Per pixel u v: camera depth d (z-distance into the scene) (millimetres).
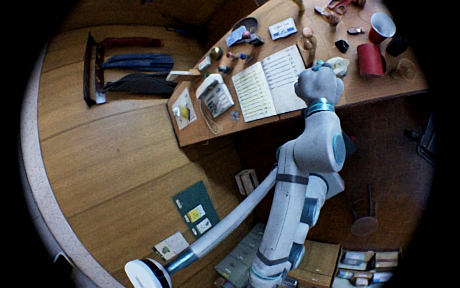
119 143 993
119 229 822
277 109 498
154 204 1152
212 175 1734
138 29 1072
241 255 1552
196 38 1674
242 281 1167
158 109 1319
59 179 480
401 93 137
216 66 667
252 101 572
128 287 590
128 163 1038
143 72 1188
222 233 316
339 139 155
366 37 159
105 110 895
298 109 448
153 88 1163
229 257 1565
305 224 343
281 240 186
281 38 377
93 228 628
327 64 174
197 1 1063
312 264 1025
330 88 179
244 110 622
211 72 711
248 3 1028
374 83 208
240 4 1097
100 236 652
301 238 308
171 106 1272
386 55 133
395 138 521
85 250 461
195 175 1557
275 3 307
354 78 257
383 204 648
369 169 787
